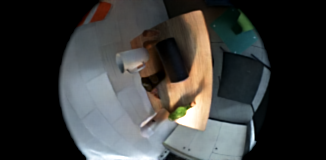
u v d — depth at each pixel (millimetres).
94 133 379
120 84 588
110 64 498
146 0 557
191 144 925
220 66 854
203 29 247
